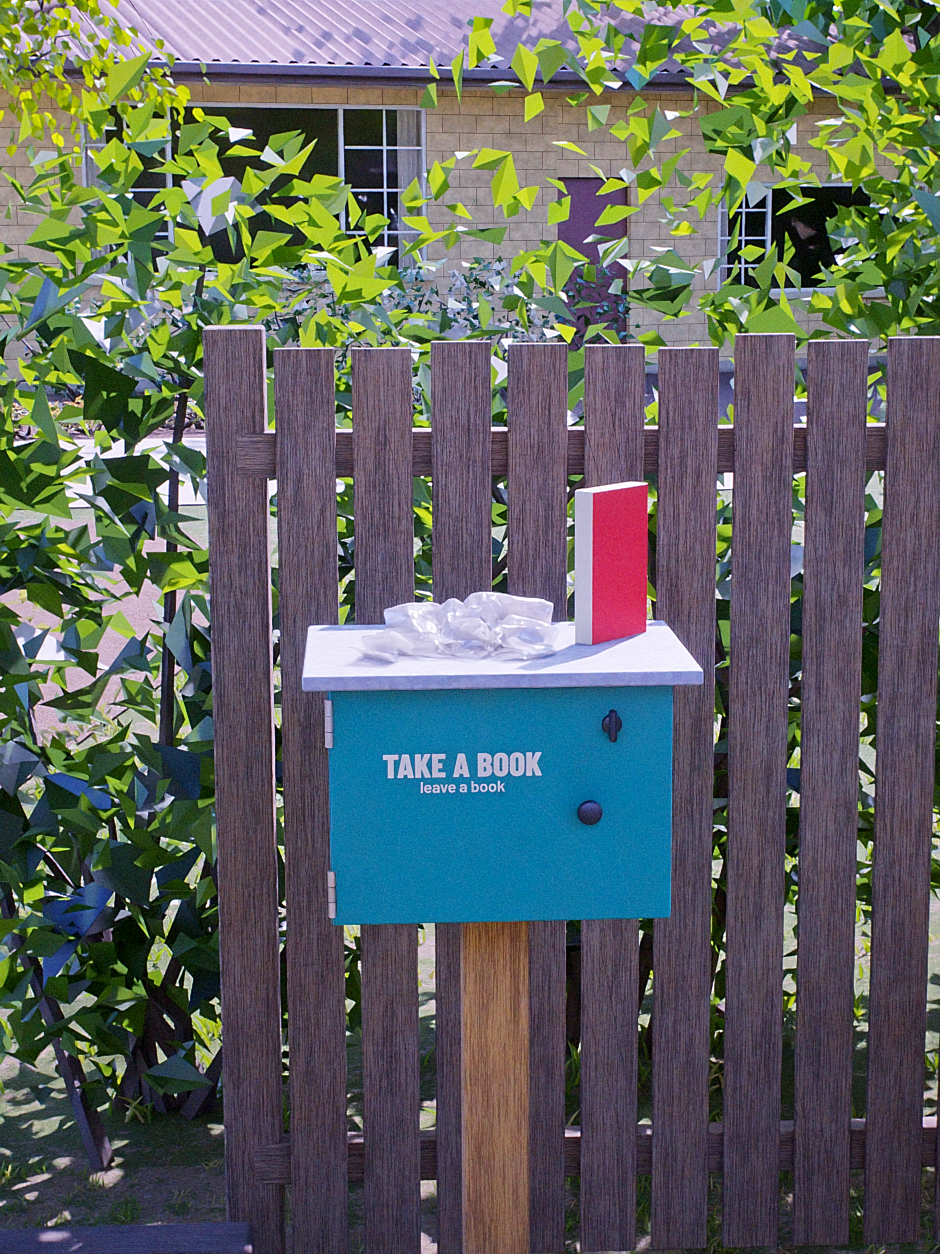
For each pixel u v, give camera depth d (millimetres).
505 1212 3078
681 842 3453
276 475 3319
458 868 2842
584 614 2934
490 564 3358
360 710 2798
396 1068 3495
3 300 4069
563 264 4799
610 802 2837
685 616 3389
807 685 3419
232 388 3311
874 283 4937
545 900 2856
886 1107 3550
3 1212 3816
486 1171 3065
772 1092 3536
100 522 4176
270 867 3446
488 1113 3050
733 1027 3513
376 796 2819
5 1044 4341
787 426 3345
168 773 4035
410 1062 3495
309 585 3351
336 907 2842
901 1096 3548
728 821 3455
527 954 3013
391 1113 3508
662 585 3379
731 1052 3520
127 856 3898
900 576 3395
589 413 3325
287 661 3370
